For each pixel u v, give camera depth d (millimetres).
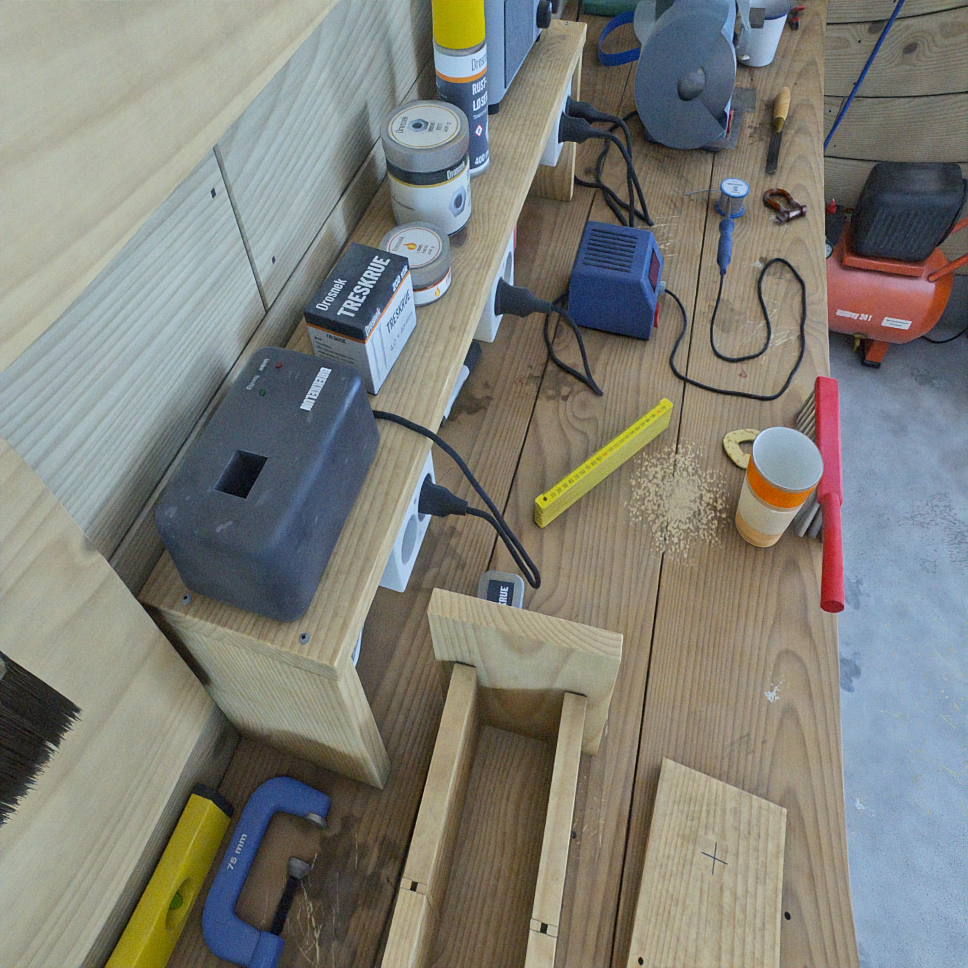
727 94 1092
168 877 558
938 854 1437
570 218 1133
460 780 562
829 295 2007
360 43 665
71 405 402
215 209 496
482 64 690
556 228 1119
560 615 735
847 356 2234
